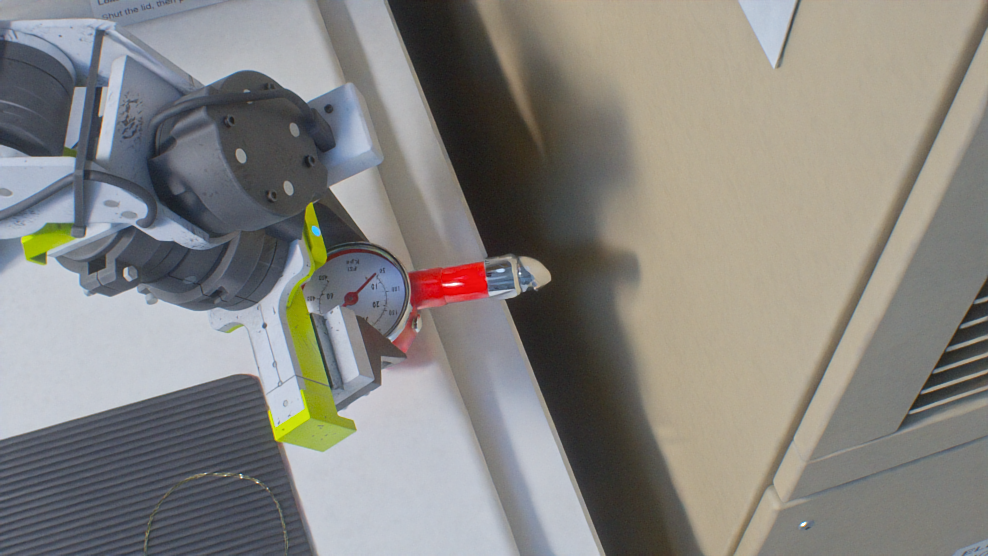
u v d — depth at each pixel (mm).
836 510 894
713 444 912
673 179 863
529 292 1227
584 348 1120
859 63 626
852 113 644
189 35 1016
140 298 928
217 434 888
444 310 964
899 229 640
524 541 900
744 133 755
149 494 870
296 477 883
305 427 767
